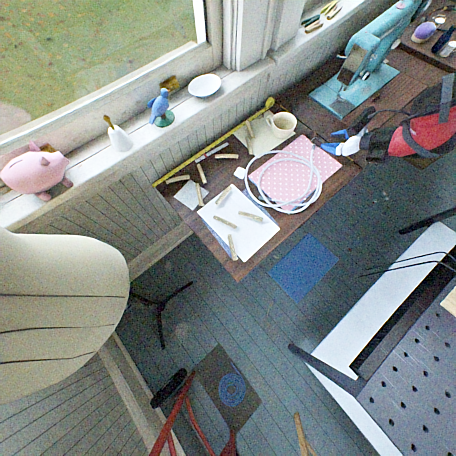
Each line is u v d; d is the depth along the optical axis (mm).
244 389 1175
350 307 1331
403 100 924
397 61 1005
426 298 663
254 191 774
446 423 563
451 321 640
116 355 1161
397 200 1590
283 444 1111
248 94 848
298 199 753
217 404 1159
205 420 1141
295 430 1129
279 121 849
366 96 930
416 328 632
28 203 557
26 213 547
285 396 1175
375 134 679
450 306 645
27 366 376
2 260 298
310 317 1310
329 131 870
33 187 504
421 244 1235
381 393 579
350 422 1143
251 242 705
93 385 928
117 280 530
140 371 1215
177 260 1434
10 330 328
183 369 1124
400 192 1613
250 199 762
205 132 864
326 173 799
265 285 1376
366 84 955
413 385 586
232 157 808
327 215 1548
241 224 728
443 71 975
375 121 887
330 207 1571
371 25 753
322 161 818
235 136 863
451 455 550
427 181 1645
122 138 587
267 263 1426
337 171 803
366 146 715
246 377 1204
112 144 602
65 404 776
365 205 1576
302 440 975
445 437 555
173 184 784
